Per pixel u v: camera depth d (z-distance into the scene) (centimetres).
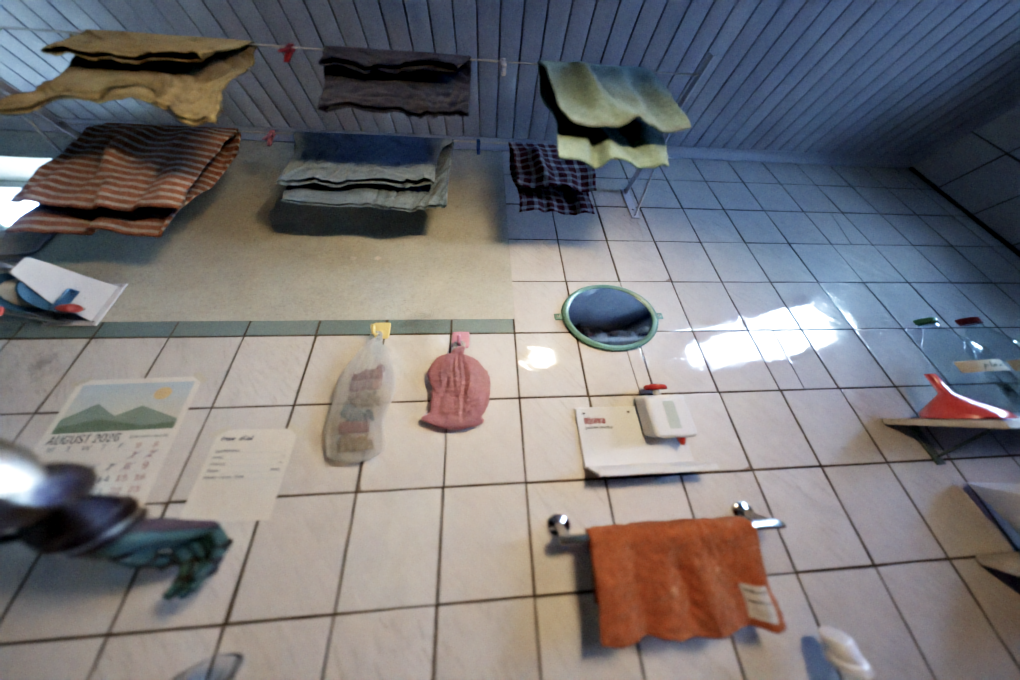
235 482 47.9
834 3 69.3
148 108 87.2
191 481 47.7
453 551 45.5
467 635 40.9
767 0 68.4
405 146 69.7
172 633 39.0
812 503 52.5
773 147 108.1
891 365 68.6
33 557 41.9
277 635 39.6
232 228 76.0
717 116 95.8
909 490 54.7
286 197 61.1
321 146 67.6
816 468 55.6
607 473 46.4
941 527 51.9
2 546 42.2
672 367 64.3
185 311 63.0
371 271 72.0
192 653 38.3
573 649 40.9
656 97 50.9
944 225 98.7
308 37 72.2
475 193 90.1
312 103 87.4
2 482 24.6
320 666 38.5
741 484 53.2
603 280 75.8
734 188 101.1
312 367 58.7
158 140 65.1
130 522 30.7
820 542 49.5
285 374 57.6
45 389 53.2
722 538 42.2
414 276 72.2
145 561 33.8
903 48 78.8
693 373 64.0
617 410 57.9
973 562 49.6
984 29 75.3
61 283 55.8
